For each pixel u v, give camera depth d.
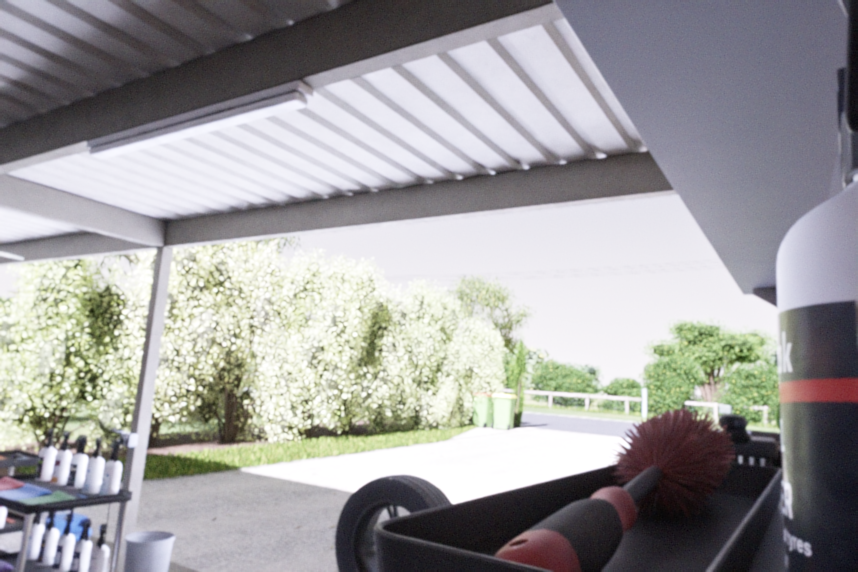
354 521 2.860
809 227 0.185
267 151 3.045
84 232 5.228
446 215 3.247
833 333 0.171
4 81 2.497
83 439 2.956
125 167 3.504
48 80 2.457
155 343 4.497
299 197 3.784
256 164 3.244
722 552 0.235
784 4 0.445
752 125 0.636
